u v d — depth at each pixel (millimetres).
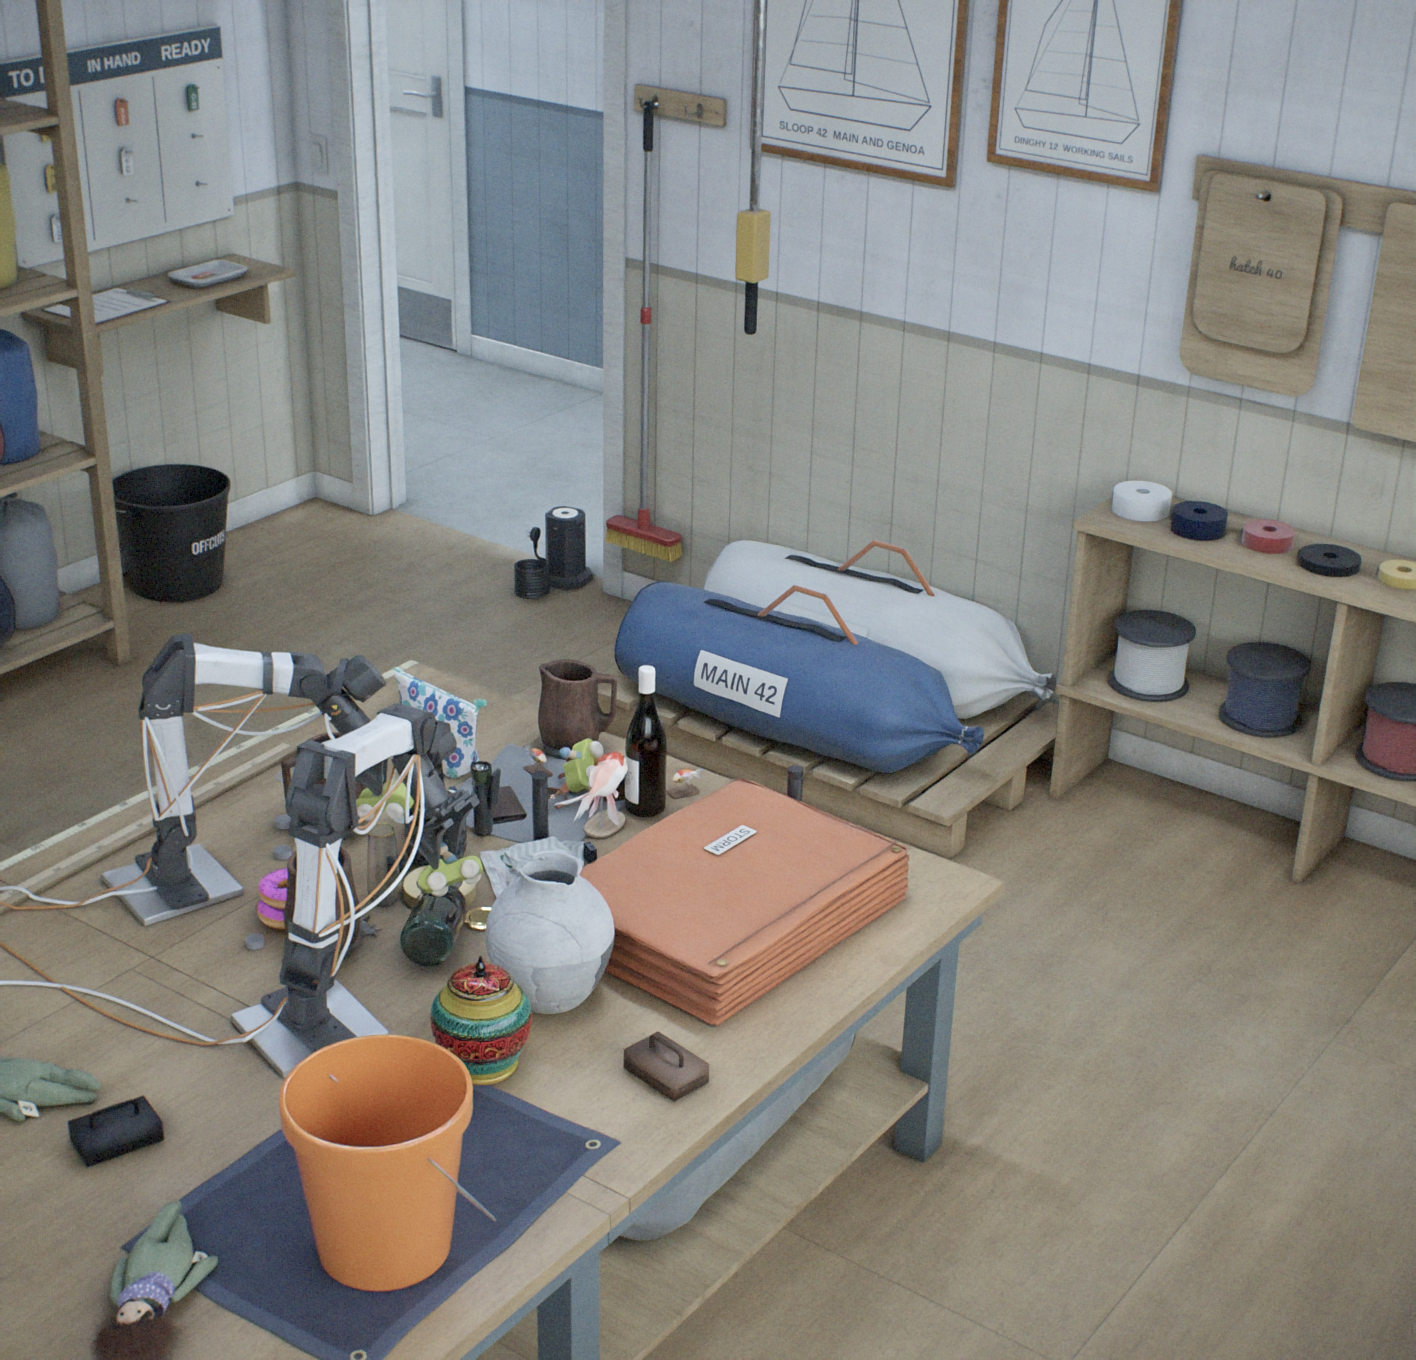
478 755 4445
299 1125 3046
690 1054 3499
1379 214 4870
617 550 6602
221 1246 3119
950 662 5585
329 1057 3084
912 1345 3856
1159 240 5224
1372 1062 4644
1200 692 5469
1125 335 5365
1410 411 4952
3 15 5835
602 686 6127
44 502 6411
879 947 3856
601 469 7628
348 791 3440
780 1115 3948
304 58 6653
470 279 8558
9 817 5396
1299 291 4989
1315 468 5197
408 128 8483
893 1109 4146
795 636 5519
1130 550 5548
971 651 5599
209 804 4239
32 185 6040
